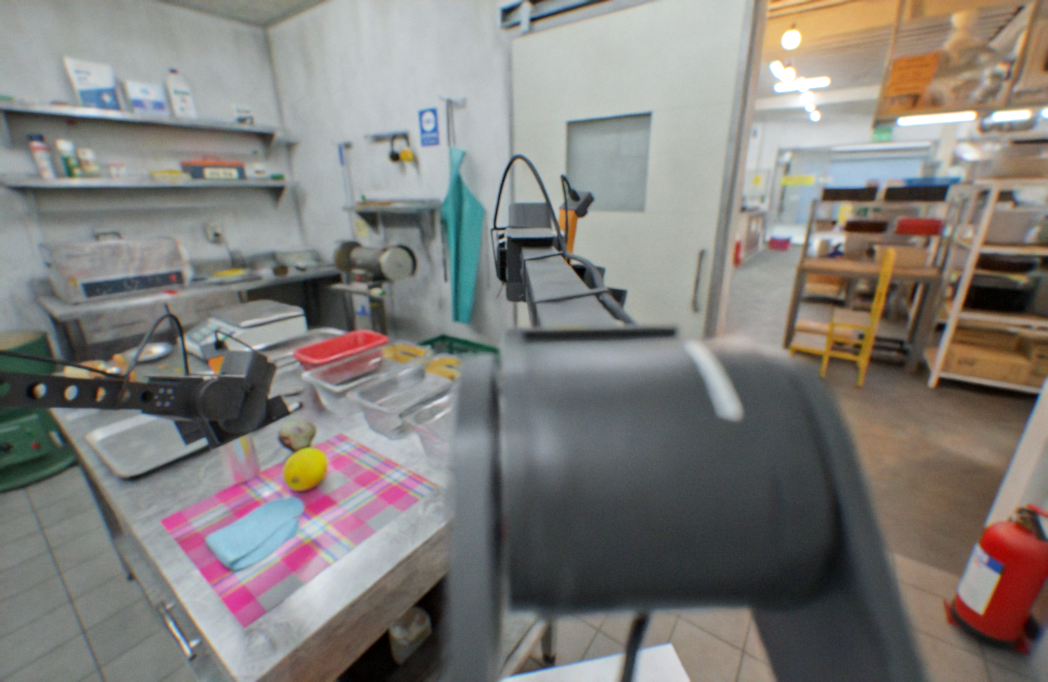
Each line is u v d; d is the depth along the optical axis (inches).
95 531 73.36
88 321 87.71
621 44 67.64
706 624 56.03
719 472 3.23
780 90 249.16
